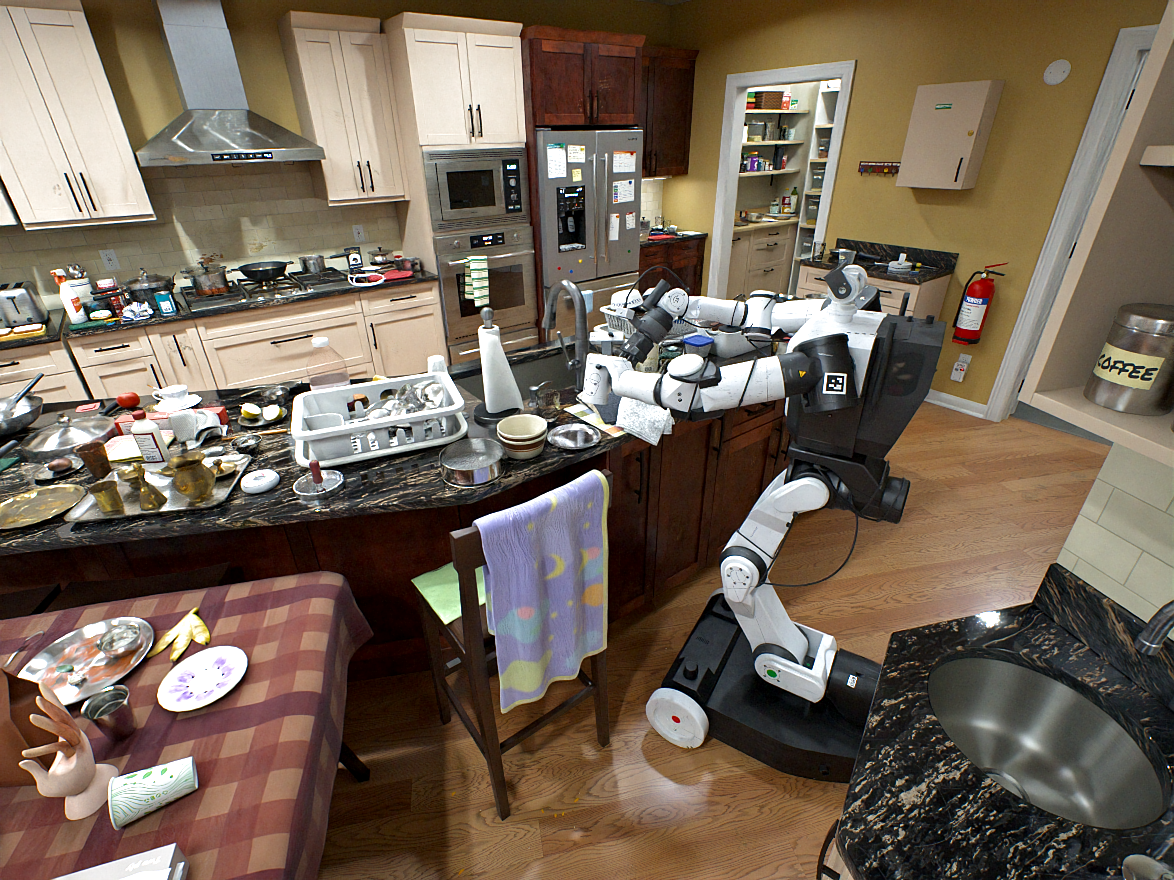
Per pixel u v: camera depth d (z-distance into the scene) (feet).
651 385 4.094
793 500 4.795
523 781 5.690
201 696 3.727
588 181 13.577
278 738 3.444
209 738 3.501
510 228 13.364
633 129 14.015
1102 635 3.232
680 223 17.995
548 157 12.741
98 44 9.793
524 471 5.188
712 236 17.132
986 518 9.347
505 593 4.186
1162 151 2.015
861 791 2.623
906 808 2.554
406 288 12.499
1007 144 10.867
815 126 18.283
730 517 7.820
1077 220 10.491
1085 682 3.116
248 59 11.028
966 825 2.487
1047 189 10.588
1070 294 2.309
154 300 10.490
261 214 12.076
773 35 13.869
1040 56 10.136
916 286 11.595
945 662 3.335
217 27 9.978
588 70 12.704
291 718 3.560
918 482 10.335
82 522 4.591
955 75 11.203
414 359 13.260
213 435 5.864
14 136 8.917
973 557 8.508
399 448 5.417
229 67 10.259
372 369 12.726
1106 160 10.227
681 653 6.274
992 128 10.979
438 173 11.901
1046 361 2.437
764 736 5.505
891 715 2.959
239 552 5.740
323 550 5.895
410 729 6.217
